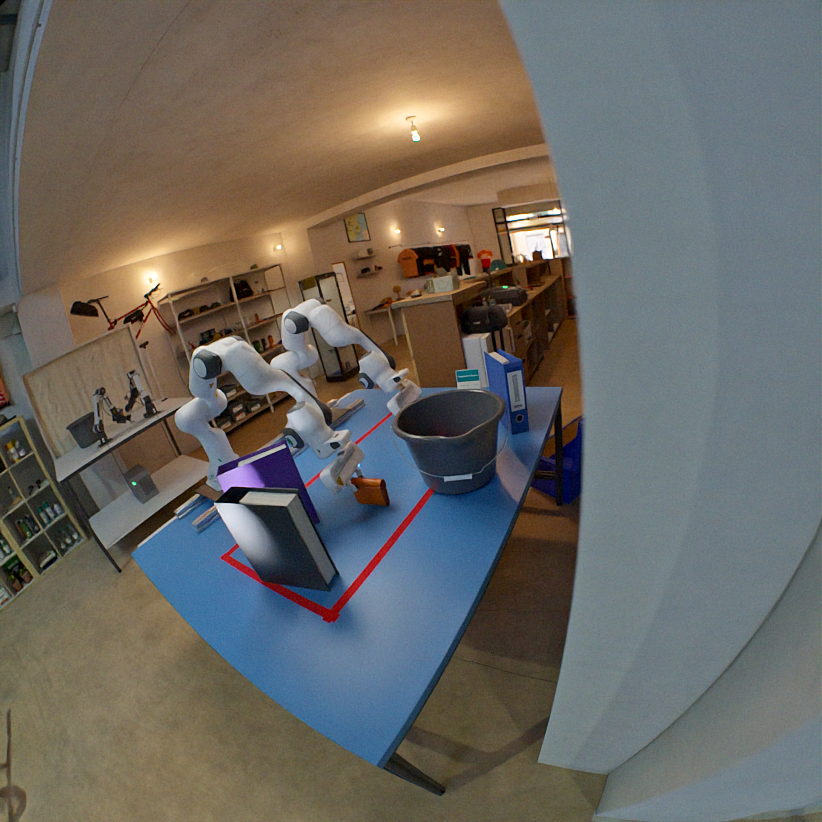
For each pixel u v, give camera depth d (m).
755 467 0.190
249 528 0.782
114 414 2.150
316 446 1.045
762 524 0.200
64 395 2.282
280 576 0.850
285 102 1.372
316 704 0.537
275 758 0.873
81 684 1.042
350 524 1.069
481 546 0.872
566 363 4.026
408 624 0.699
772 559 0.202
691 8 0.068
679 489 0.233
